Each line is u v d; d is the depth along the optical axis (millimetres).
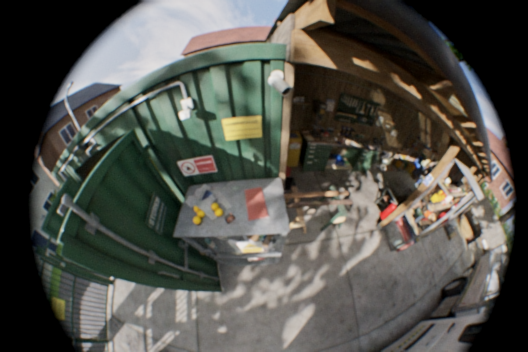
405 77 302
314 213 2637
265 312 1632
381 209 2700
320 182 3146
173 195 1141
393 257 2006
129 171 571
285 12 227
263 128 842
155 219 797
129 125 544
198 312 1546
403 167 3695
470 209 1859
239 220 962
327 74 1816
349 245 2230
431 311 1086
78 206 188
